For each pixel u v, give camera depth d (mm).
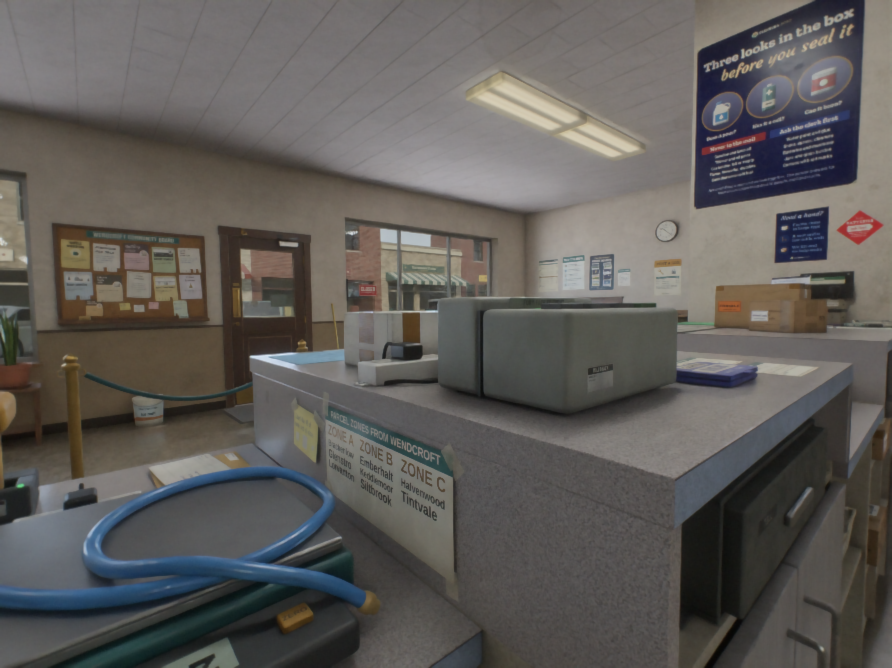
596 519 310
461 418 418
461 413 433
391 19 2709
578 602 325
